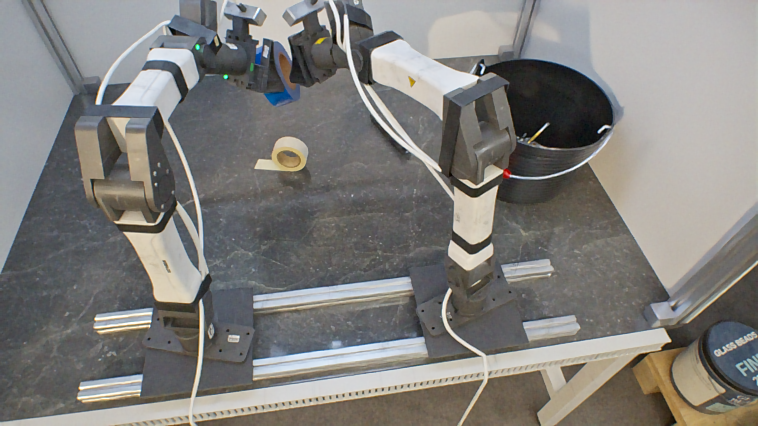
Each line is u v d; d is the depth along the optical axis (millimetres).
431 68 669
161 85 628
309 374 869
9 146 1067
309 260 1030
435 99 658
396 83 725
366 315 948
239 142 1268
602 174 1180
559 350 908
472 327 895
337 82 1448
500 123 643
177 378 823
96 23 1277
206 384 817
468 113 611
